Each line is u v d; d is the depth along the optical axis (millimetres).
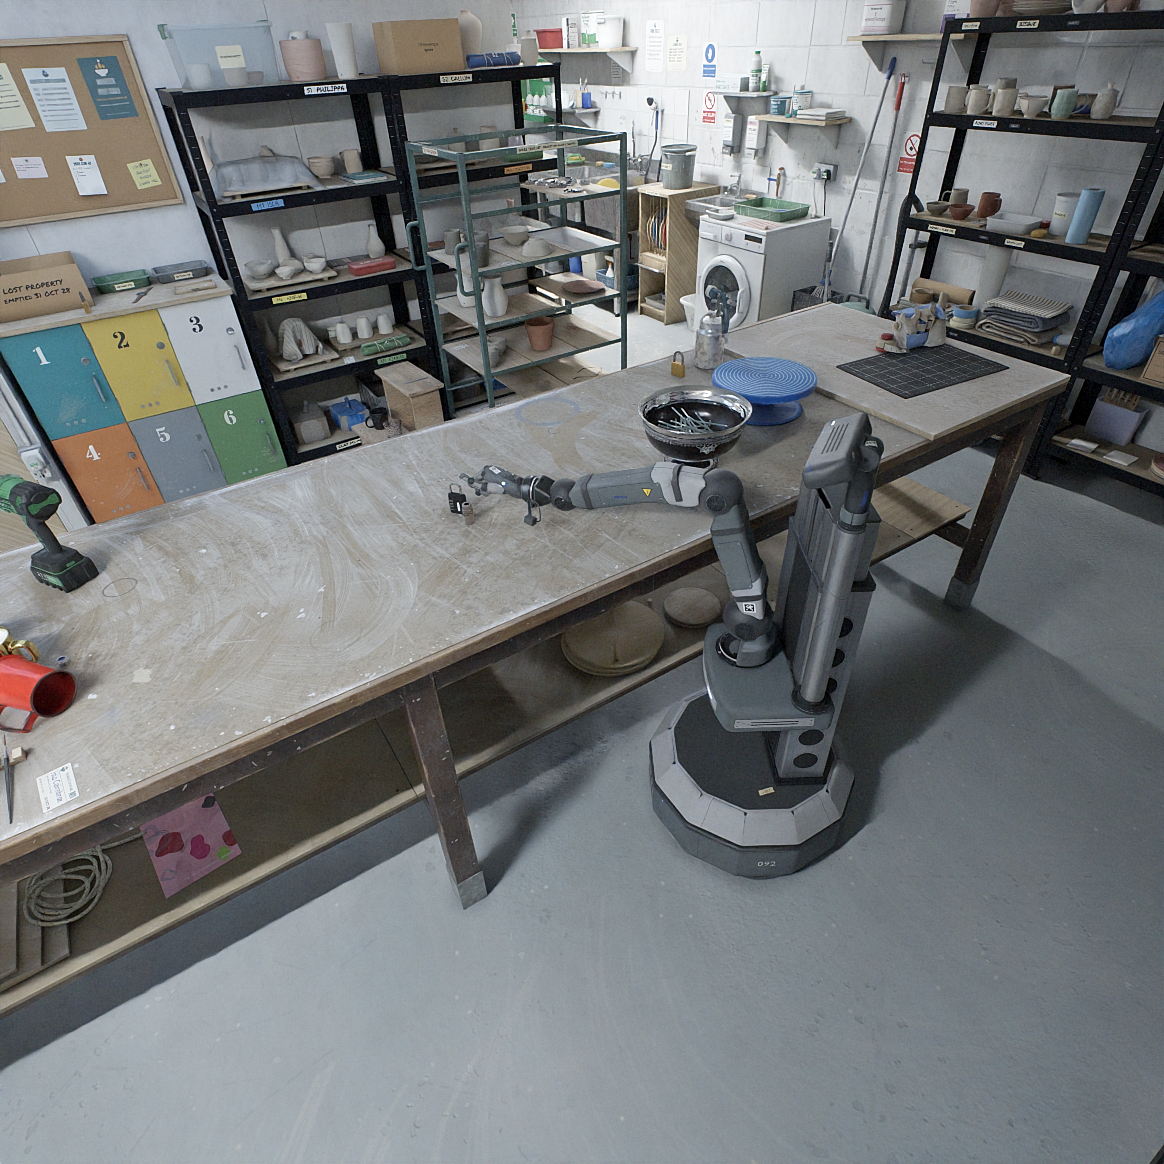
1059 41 3131
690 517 1685
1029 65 3257
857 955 1755
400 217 3823
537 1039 1638
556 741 2318
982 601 2776
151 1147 1506
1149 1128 1463
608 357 4966
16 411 2910
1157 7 2827
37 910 1523
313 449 3735
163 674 1336
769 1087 1546
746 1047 1608
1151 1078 1531
